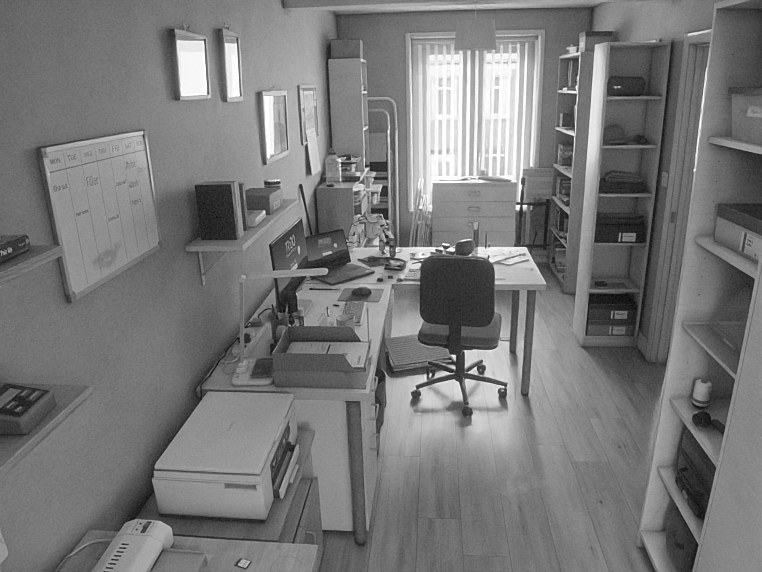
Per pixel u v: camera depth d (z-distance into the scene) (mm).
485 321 3028
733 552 1513
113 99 1596
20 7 1207
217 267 2409
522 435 3041
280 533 1600
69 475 1398
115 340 1620
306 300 2944
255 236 2215
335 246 3473
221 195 2099
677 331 1950
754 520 1416
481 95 5682
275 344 2361
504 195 5264
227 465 1598
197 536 1595
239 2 2639
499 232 5380
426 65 5482
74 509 1414
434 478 2729
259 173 2989
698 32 2994
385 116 5587
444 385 3580
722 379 1993
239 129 2670
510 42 5493
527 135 5763
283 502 1720
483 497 2589
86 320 1479
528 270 3355
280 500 1729
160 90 1879
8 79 1180
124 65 1650
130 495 1692
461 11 5217
